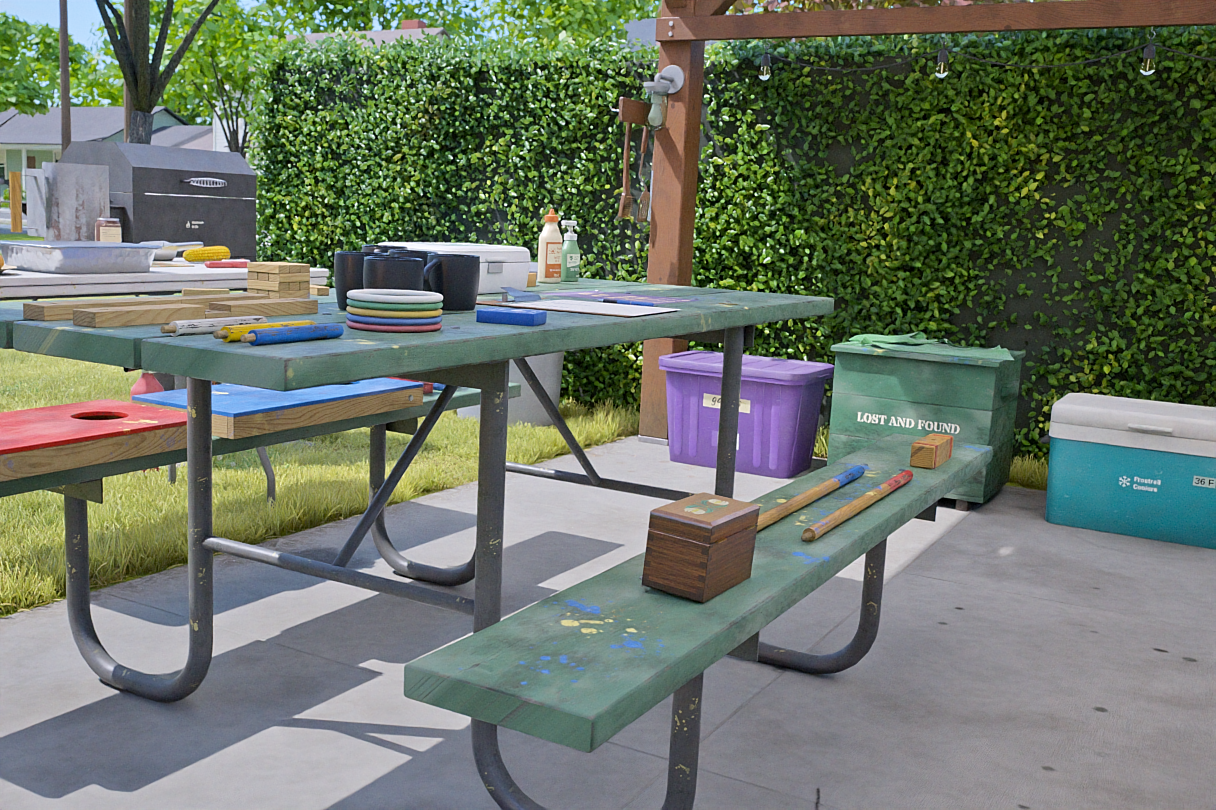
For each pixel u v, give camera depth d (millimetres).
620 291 2718
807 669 2475
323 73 6205
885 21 4229
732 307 2382
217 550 2059
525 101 5611
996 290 4643
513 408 5142
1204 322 4265
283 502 3402
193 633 2101
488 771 1806
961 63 4613
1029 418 4643
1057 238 4514
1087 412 3784
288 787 1899
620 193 5421
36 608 2652
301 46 6359
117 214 4000
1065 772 2084
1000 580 3227
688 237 4843
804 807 1915
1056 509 3878
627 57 5336
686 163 4746
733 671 2482
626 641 1356
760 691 2390
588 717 1148
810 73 4915
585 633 1375
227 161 4385
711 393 4452
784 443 4348
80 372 5986
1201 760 2158
